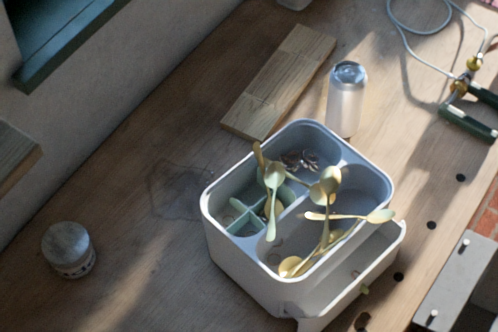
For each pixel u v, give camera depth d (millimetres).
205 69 1459
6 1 1128
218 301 1190
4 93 1047
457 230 1258
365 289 1146
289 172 1218
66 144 1264
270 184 1129
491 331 2053
